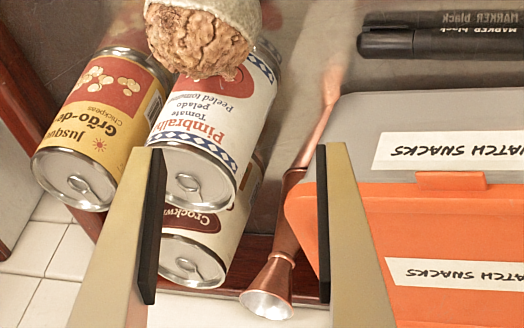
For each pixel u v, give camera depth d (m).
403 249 0.566
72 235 0.923
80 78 0.669
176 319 0.799
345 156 0.165
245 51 0.551
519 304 0.575
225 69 0.548
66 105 0.648
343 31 0.581
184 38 0.527
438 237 0.543
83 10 0.646
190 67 0.540
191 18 0.520
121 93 0.647
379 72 0.601
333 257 0.148
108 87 0.647
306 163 0.711
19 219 0.948
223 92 0.590
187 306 0.805
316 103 0.648
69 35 0.675
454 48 0.535
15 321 0.865
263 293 0.684
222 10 0.520
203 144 0.562
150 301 0.156
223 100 0.586
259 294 0.682
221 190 0.589
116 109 0.639
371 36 0.559
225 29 0.526
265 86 0.617
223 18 0.521
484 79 0.573
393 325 0.137
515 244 0.523
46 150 0.613
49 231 0.940
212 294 0.800
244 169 0.593
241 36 0.537
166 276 0.712
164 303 0.817
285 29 0.597
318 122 0.665
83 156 0.608
